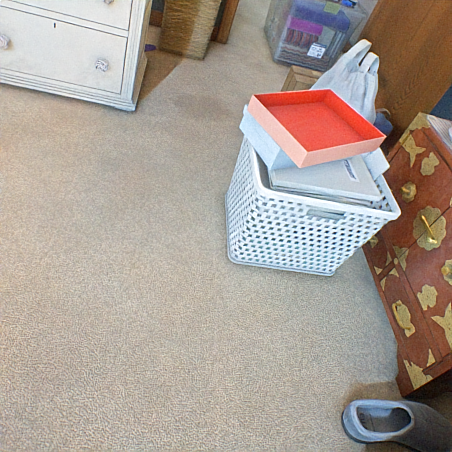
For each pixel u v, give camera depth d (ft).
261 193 2.930
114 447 2.359
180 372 2.787
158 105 5.222
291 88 5.863
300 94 3.455
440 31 5.354
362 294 3.806
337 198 3.263
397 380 3.205
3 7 4.041
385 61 6.517
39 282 2.978
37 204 3.498
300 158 2.786
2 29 4.194
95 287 3.077
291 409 2.817
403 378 3.146
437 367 2.848
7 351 2.574
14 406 2.368
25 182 3.642
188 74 6.100
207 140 4.953
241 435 2.602
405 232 3.442
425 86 5.448
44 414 2.381
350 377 3.130
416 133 3.545
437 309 2.944
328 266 3.743
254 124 3.202
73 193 3.708
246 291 3.450
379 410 2.945
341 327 3.456
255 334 3.170
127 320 2.955
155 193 4.013
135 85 5.154
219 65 6.651
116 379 2.636
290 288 3.612
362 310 3.662
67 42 4.321
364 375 3.178
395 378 3.231
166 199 3.995
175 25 6.134
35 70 4.531
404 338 3.217
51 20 4.151
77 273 3.120
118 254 3.357
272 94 3.248
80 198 3.687
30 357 2.587
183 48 6.397
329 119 3.496
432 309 2.991
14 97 4.497
